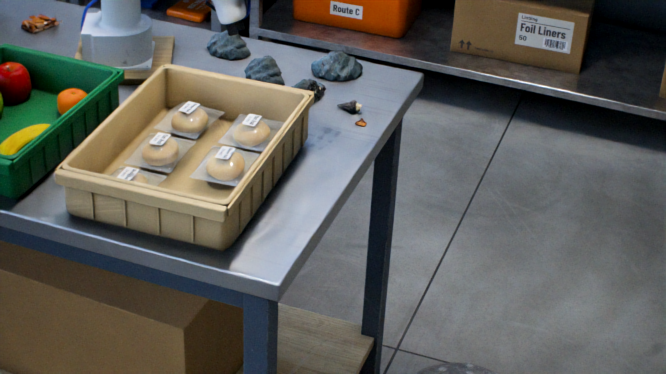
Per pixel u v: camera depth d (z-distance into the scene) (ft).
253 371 6.394
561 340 10.047
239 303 6.212
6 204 6.353
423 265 10.881
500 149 12.774
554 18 12.701
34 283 7.800
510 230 11.446
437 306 10.369
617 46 13.689
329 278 10.637
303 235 6.253
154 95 7.057
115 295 7.703
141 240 6.136
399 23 13.391
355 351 8.866
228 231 5.996
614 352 9.939
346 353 8.841
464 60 13.109
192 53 8.036
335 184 6.700
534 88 12.731
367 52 13.221
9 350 8.290
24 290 7.880
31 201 6.391
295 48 8.180
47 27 8.262
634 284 10.789
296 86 7.442
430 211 11.658
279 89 6.954
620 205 11.939
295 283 10.547
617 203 11.968
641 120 13.537
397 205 11.719
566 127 13.283
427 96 13.731
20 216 6.271
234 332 8.325
